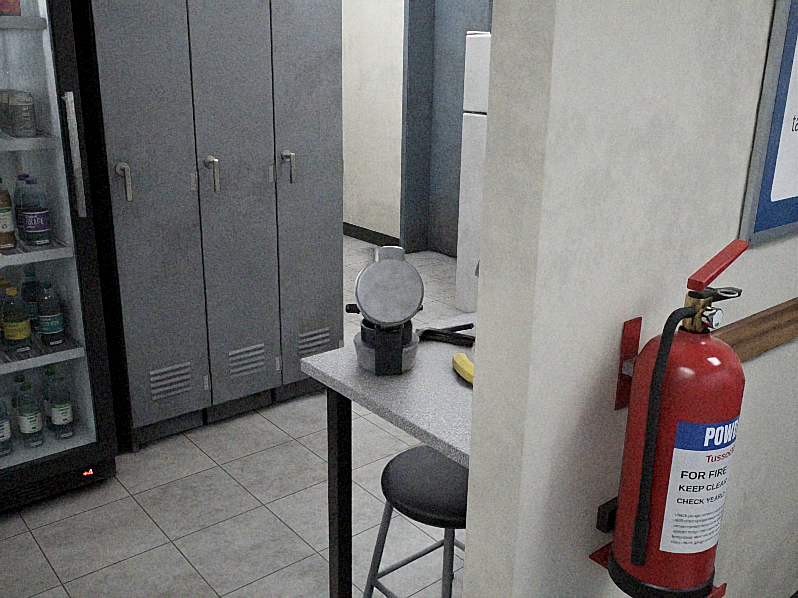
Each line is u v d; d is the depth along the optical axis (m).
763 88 1.190
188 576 2.094
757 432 1.522
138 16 2.340
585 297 1.033
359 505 2.434
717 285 1.263
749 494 1.576
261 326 2.904
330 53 2.800
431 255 5.398
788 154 1.274
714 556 1.104
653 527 1.071
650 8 0.967
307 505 2.429
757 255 1.329
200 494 2.476
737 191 1.227
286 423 2.954
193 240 2.639
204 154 2.587
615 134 0.985
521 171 0.942
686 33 1.030
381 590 1.837
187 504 2.421
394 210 5.419
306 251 2.950
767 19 1.154
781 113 1.223
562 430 1.077
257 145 2.705
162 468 2.623
